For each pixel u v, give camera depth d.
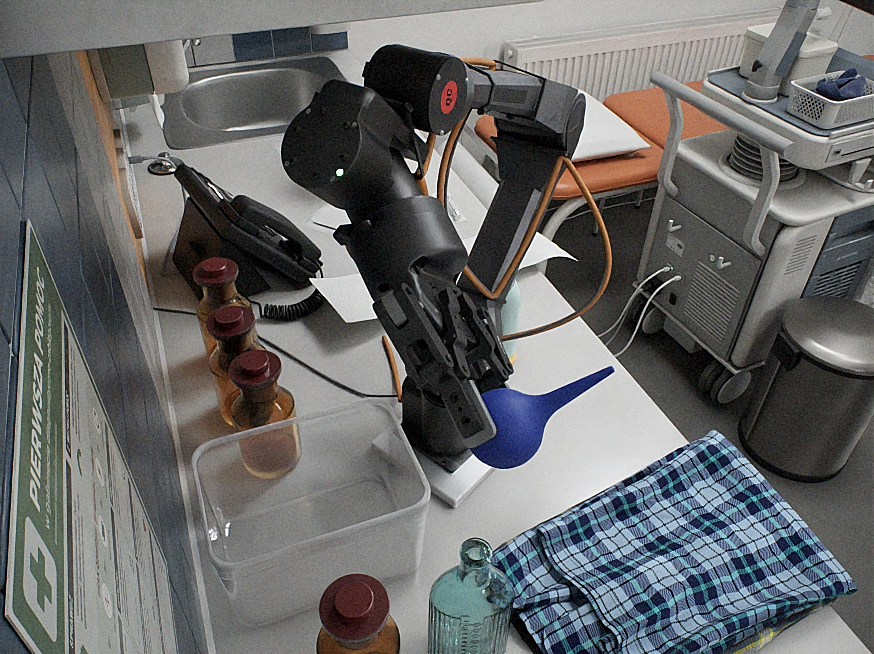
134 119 1.576
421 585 0.740
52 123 0.506
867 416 1.805
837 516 1.868
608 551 0.754
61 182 0.480
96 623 0.282
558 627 0.686
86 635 0.263
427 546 0.775
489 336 0.509
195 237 1.088
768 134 1.581
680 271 2.118
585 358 1.010
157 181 1.369
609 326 2.441
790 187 1.834
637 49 2.763
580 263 2.722
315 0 0.419
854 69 1.679
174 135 1.515
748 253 1.865
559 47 2.628
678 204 2.050
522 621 0.710
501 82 0.612
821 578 0.727
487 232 0.789
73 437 0.321
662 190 2.103
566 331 1.054
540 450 0.880
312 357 1.001
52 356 0.319
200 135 1.517
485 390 0.508
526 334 0.777
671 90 1.799
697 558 0.734
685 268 2.095
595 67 2.745
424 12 0.448
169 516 0.632
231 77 1.789
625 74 2.812
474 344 0.541
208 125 1.805
